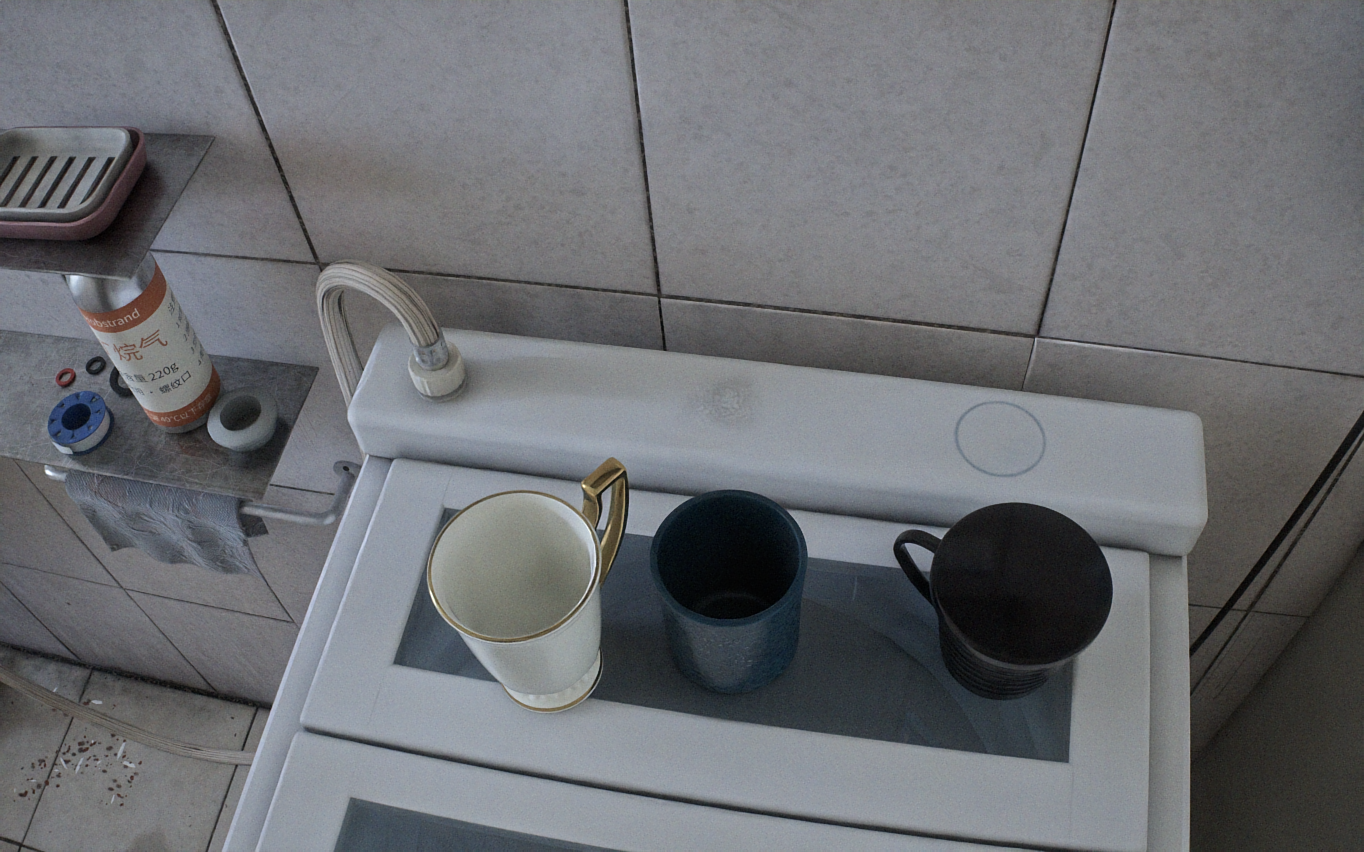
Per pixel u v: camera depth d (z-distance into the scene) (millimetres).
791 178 721
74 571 1482
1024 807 630
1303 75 585
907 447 733
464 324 898
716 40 649
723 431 748
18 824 1643
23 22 719
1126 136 644
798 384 766
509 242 814
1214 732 1234
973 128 663
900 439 737
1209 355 771
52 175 746
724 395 764
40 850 1621
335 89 727
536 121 721
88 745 1718
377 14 674
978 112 653
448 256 838
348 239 842
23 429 959
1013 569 622
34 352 1010
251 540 1282
